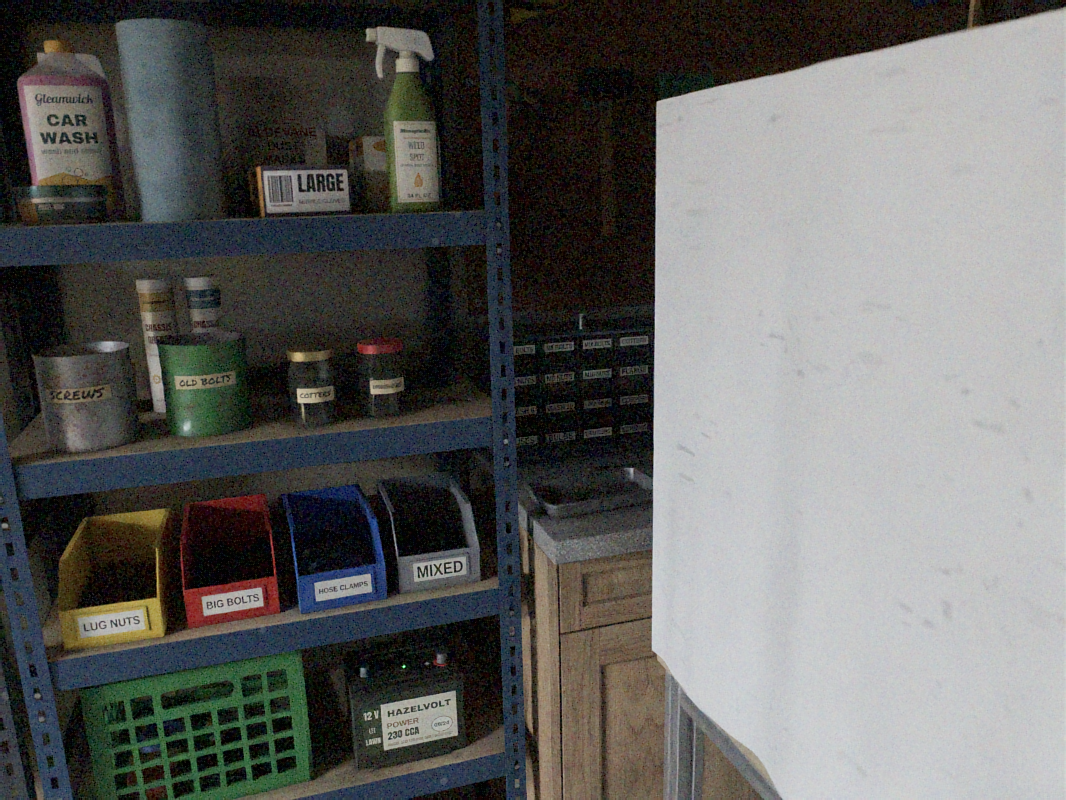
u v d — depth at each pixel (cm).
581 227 181.6
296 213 123.4
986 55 64.2
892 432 77.7
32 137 125.7
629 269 187.2
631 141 181.3
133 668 128.5
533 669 154.1
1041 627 63.8
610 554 138.8
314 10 156.7
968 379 69.2
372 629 139.3
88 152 128.3
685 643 121.1
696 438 111.8
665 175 113.7
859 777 87.7
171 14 149.7
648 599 147.9
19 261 111.9
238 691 138.1
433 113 127.6
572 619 144.0
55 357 119.1
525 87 171.3
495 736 157.0
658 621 130.8
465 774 151.0
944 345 70.9
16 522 118.4
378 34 123.5
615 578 145.3
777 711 100.6
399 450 133.9
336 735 158.3
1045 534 62.8
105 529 147.7
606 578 144.9
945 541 73.3
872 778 85.1
